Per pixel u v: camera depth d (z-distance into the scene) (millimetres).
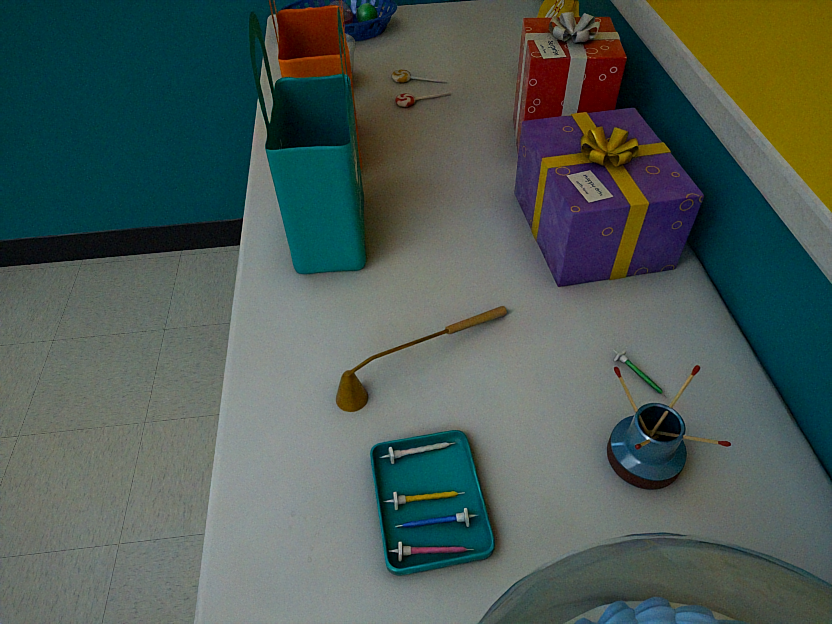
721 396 672
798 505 588
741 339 723
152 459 1463
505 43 1238
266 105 1099
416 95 1111
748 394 672
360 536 578
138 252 1939
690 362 703
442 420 659
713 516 583
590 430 647
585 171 747
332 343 733
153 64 1515
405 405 673
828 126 573
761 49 657
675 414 581
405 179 945
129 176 1739
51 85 1525
